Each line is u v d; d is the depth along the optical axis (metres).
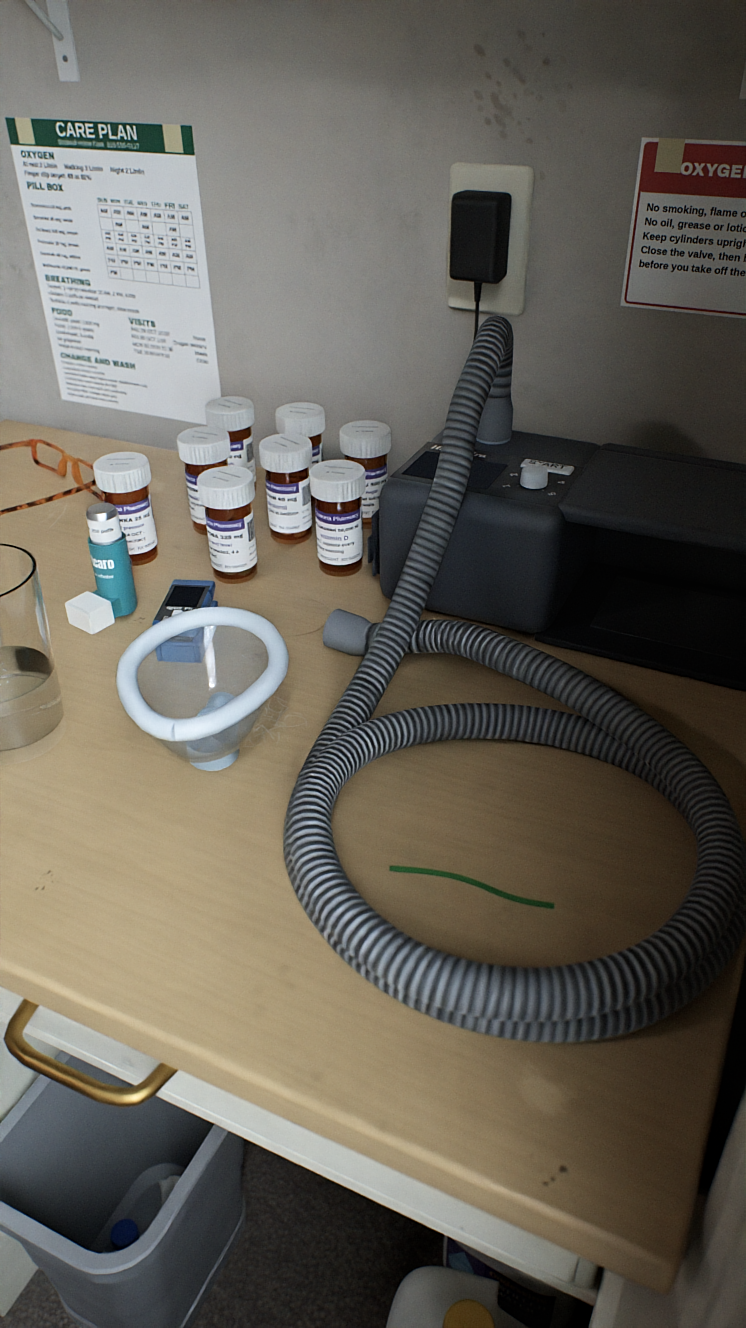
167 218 0.926
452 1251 1.021
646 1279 0.381
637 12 0.681
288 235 0.882
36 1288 1.066
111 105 0.890
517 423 0.882
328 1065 0.441
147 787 0.594
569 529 0.686
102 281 0.997
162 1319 0.956
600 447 0.751
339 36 0.774
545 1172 0.400
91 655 0.712
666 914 0.508
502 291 0.820
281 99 0.821
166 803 0.583
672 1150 0.406
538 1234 0.398
